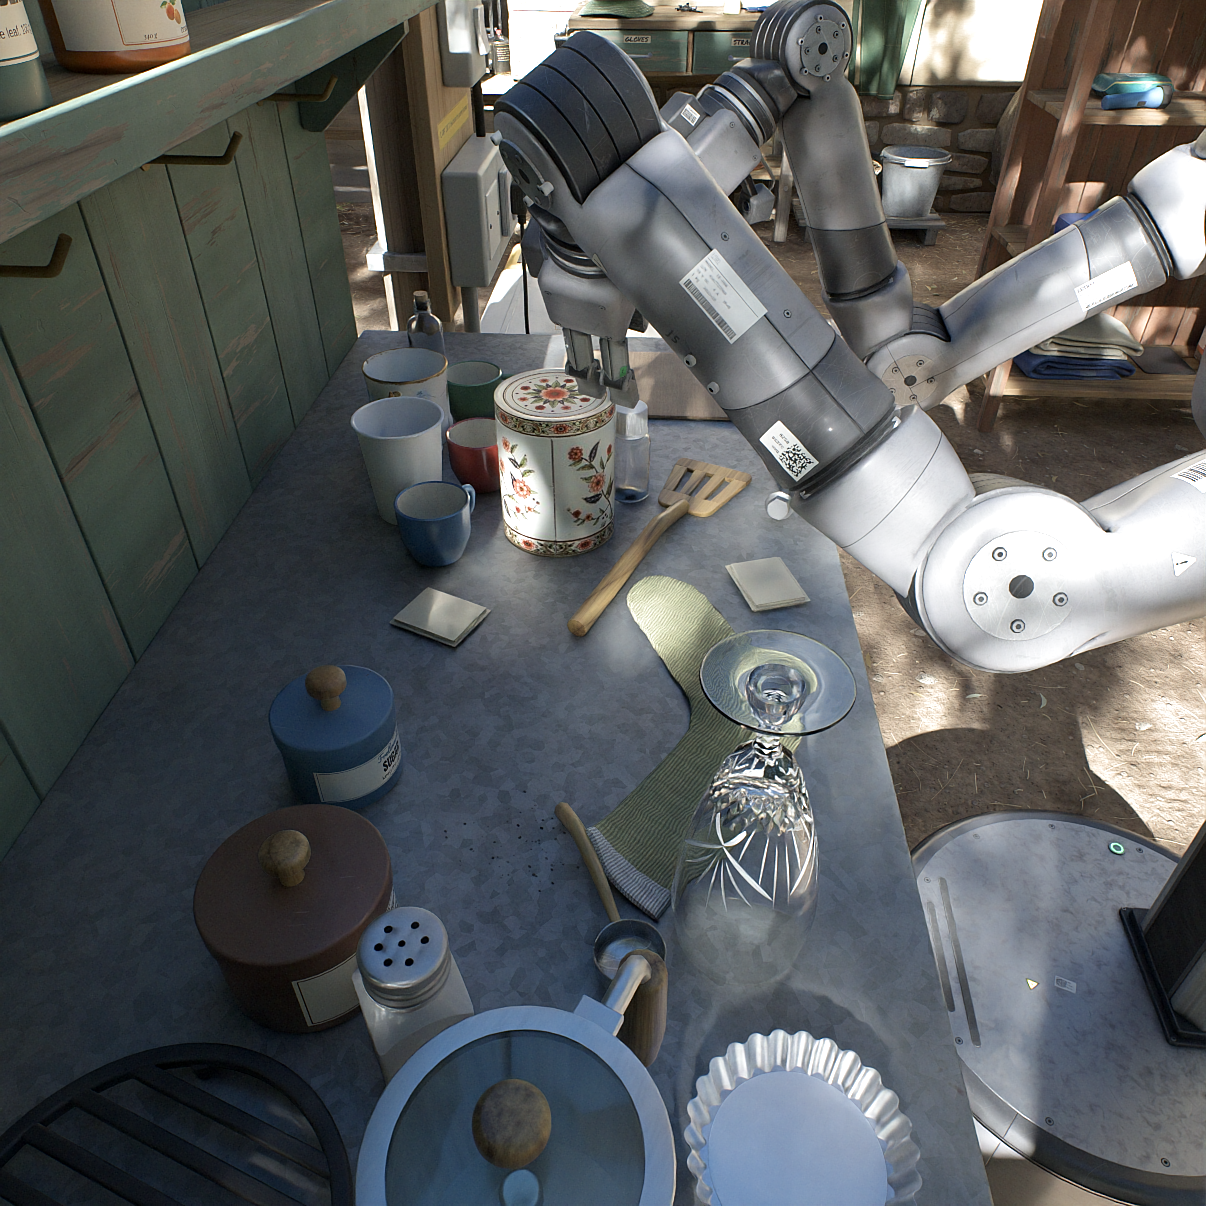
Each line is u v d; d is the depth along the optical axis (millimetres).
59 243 476
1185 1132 1006
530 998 490
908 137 4419
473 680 683
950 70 4234
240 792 599
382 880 466
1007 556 451
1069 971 1154
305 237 998
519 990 494
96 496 640
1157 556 444
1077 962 1163
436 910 532
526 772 613
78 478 619
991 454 2706
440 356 918
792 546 820
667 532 836
